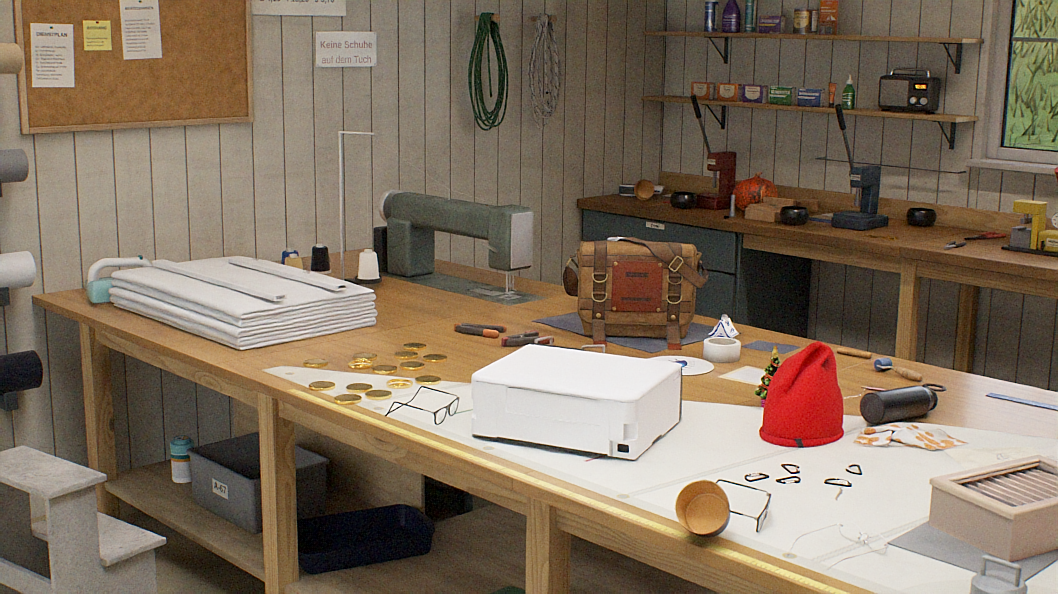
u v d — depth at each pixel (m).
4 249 4.240
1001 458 2.800
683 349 3.720
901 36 5.509
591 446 2.764
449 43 5.457
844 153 5.794
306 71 4.971
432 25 5.376
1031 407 3.188
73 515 3.444
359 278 4.491
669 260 3.749
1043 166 5.076
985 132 5.322
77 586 3.485
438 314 4.123
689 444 2.876
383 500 4.091
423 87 5.395
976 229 5.359
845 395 3.275
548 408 2.796
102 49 4.351
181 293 3.827
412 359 3.570
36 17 4.173
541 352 3.067
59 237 4.370
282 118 4.929
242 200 4.861
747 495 2.567
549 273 6.120
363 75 5.166
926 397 3.069
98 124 4.379
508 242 4.286
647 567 3.690
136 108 4.476
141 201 4.566
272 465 3.453
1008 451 2.847
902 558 2.267
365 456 4.130
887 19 5.545
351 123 5.163
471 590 3.525
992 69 5.279
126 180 4.512
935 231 5.313
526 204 5.937
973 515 2.309
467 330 3.858
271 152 4.918
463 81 5.546
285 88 4.916
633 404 2.718
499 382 2.832
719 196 5.849
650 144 6.493
